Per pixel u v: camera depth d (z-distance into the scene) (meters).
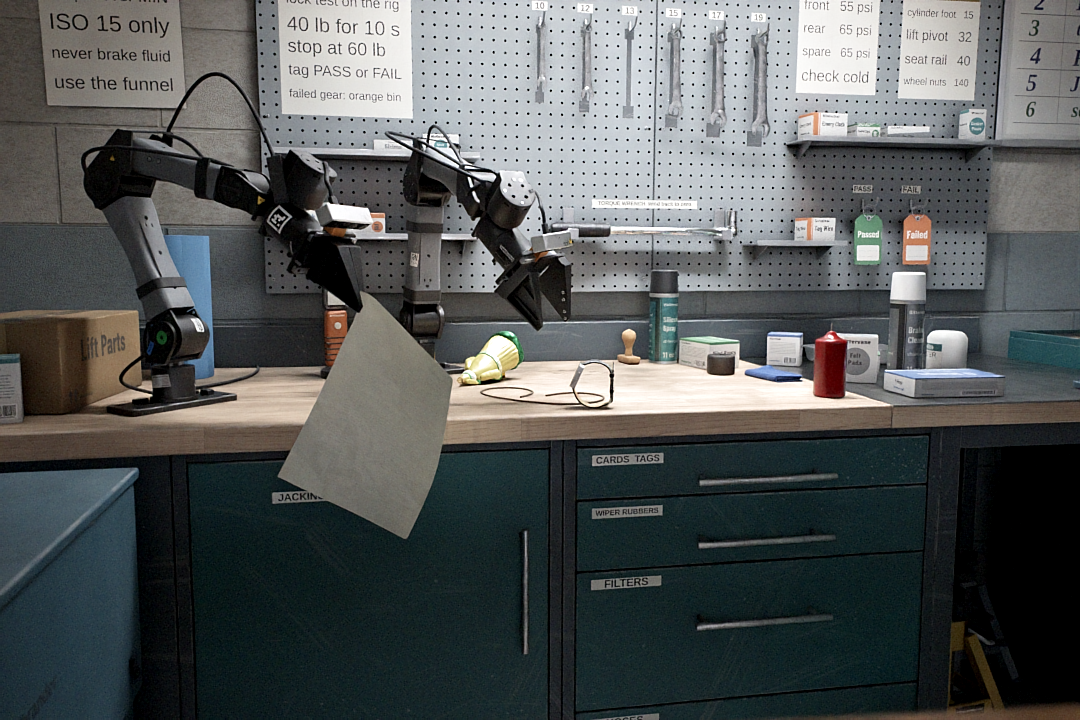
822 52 2.072
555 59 1.958
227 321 1.914
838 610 1.547
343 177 1.901
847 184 2.122
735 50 2.033
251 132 1.880
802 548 1.521
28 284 1.833
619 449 1.438
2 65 1.780
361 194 1.912
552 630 1.451
